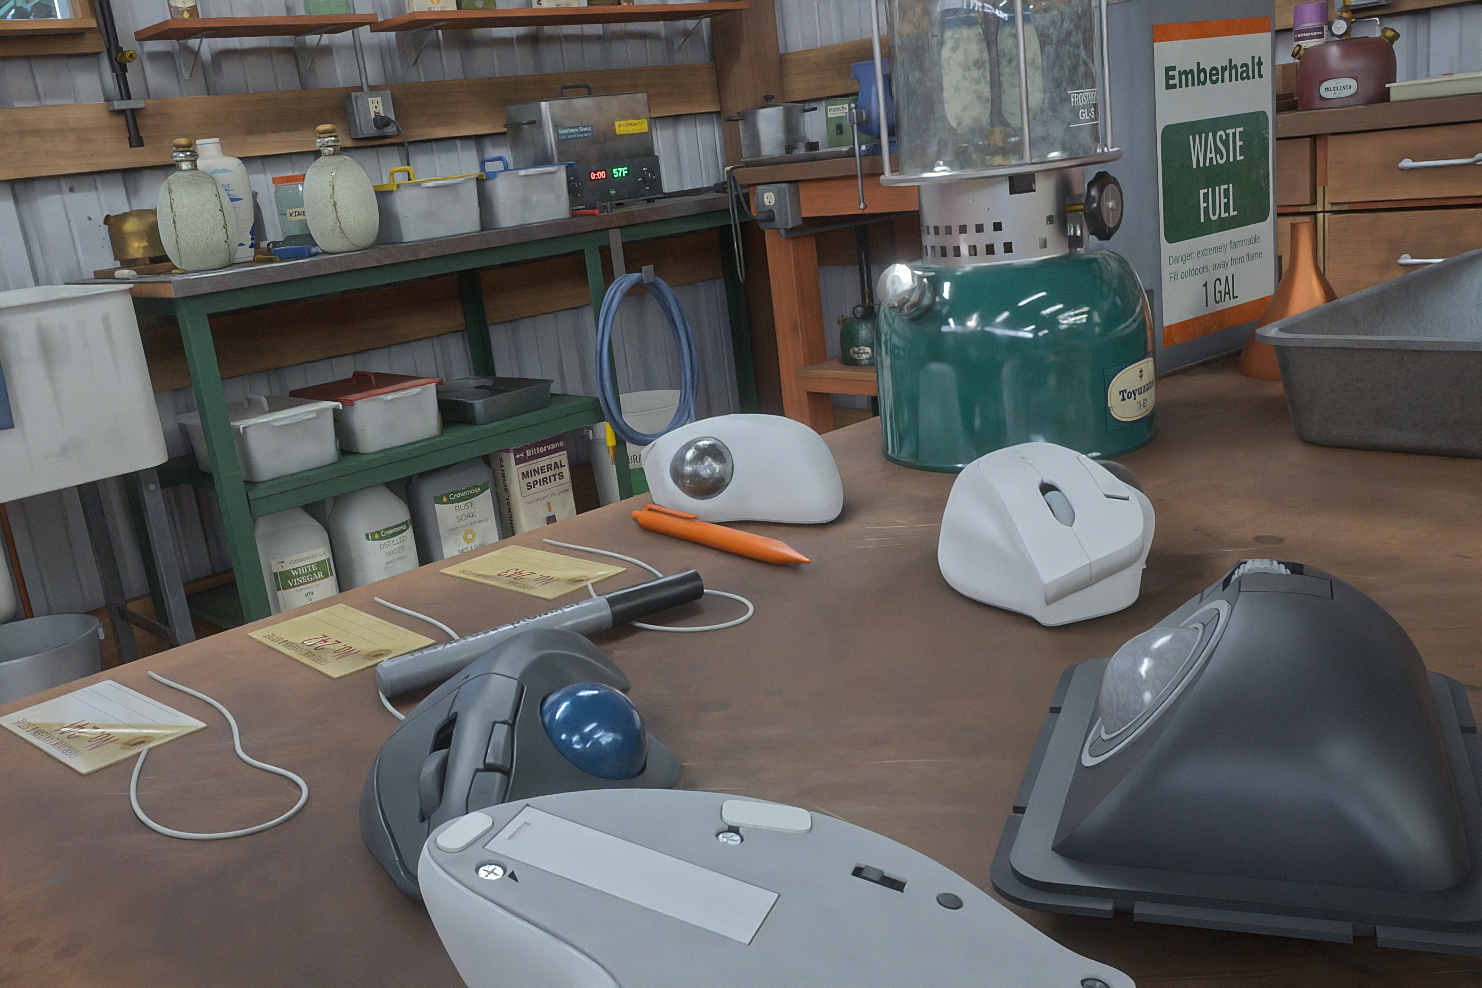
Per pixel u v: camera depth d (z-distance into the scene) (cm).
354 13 325.8
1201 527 59.5
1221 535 58.1
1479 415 63.3
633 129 338.1
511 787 35.8
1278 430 74.2
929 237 74.9
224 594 312.7
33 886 39.9
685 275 408.3
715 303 422.8
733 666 50.1
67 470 241.6
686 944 23.6
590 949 23.2
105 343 243.6
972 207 72.0
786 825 27.3
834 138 350.6
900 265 71.5
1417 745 29.2
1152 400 74.9
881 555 60.7
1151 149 87.2
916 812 37.8
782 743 43.2
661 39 399.8
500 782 35.7
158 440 252.4
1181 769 29.9
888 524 65.5
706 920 24.3
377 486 293.9
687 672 49.9
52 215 291.8
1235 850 29.4
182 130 304.4
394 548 293.7
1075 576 49.1
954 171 70.0
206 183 262.4
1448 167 217.8
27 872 40.8
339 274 272.6
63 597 301.6
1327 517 58.8
